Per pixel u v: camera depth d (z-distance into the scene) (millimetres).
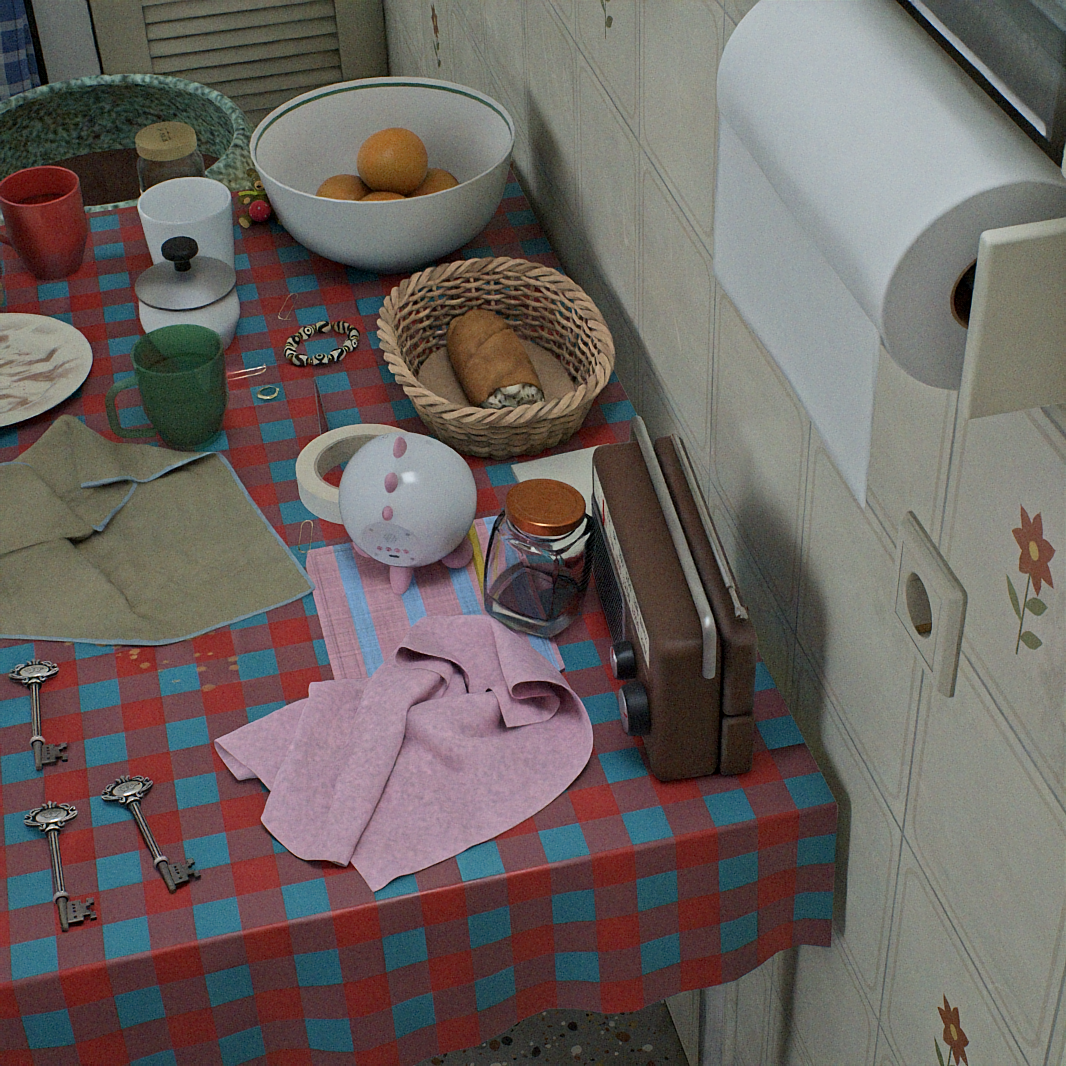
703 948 1390
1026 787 1055
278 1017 1338
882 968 1361
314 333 1846
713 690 1317
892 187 818
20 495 1628
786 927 1418
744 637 1294
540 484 1476
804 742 1402
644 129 1573
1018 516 1000
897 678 1222
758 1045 1760
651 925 1366
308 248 1883
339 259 1866
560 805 1362
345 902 1300
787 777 1375
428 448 1496
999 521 1025
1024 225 784
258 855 1335
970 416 831
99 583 1545
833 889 1400
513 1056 2095
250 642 1506
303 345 1830
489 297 1812
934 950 1248
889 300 811
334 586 1549
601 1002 1394
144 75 2669
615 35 1609
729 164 986
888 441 1162
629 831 1341
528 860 1323
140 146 1916
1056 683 993
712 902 1370
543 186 1994
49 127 2708
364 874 1316
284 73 2896
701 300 1500
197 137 2738
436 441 1509
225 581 1562
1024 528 996
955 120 831
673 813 1352
